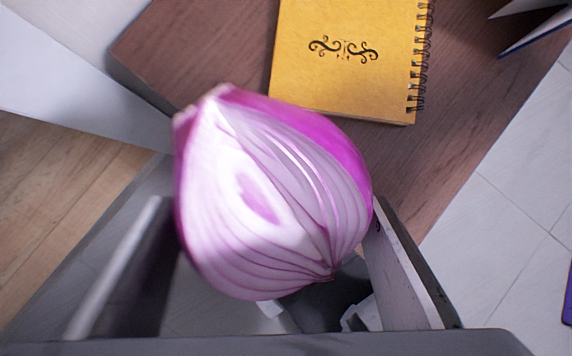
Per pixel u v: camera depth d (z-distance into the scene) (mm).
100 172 1120
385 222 103
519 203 1271
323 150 88
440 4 354
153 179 1137
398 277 88
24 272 1086
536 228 1274
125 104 435
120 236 1120
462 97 353
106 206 1119
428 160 347
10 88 263
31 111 300
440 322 71
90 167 1118
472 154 352
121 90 403
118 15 325
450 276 1233
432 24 338
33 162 1100
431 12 344
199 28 327
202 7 328
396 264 90
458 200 1246
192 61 326
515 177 1273
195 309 1137
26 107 291
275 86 317
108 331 67
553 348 1264
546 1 345
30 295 1086
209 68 327
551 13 367
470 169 351
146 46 322
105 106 398
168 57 323
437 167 348
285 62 318
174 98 323
